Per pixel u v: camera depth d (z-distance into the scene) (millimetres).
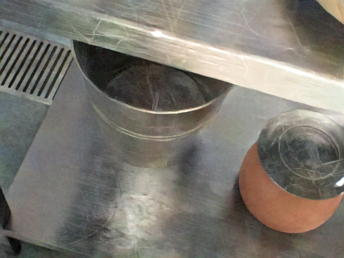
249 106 1186
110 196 1038
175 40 426
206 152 1112
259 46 426
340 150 939
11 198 1015
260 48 425
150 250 988
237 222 1035
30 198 1019
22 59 1413
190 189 1063
